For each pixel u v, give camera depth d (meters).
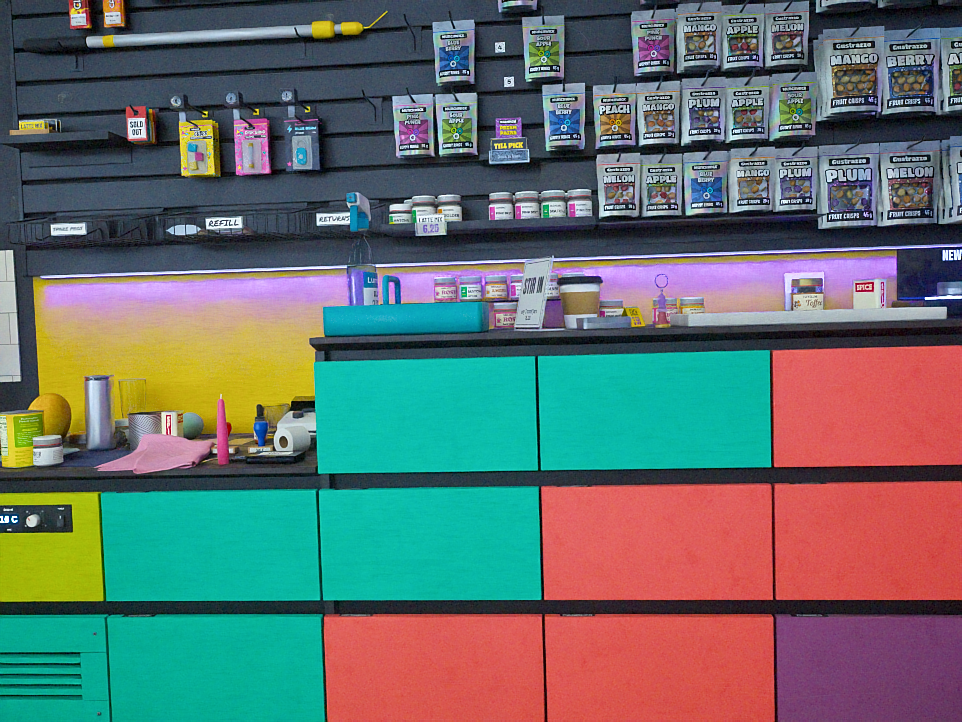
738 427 1.519
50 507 1.631
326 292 2.065
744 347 1.554
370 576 1.589
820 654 1.529
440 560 1.576
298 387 2.083
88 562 1.633
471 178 2.001
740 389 1.515
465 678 1.585
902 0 1.837
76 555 1.634
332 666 1.604
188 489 1.655
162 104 2.052
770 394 1.618
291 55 2.020
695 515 1.534
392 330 1.584
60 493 1.636
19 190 2.091
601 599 1.556
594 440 1.541
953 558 1.501
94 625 1.639
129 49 2.052
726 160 1.896
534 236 1.993
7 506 1.638
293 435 1.713
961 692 1.512
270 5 2.018
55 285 2.120
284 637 1.609
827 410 1.505
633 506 1.542
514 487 1.563
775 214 1.949
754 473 1.565
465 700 1.587
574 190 1.876
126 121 2.062
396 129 1.958
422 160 2.009
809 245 1.947
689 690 1.552
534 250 1.998
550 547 1.558
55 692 1.653
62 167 2.081
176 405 2.111
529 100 1.981
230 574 1.611
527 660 1.573
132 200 2.071
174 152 2.056
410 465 1.571
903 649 1.517
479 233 1.996
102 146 2.044
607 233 1.979
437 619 1.583
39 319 2.128
